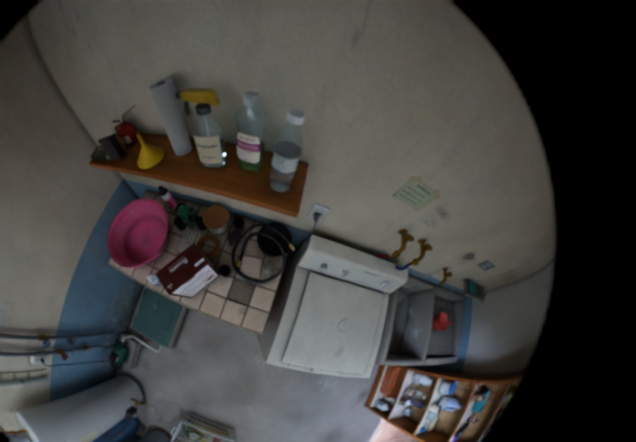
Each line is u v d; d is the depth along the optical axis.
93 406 0.614
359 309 0.781
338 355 0.698
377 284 0.789
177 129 0.433
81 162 0.693
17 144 0.281
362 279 0.800
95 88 0.381
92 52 0.234
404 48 0.119
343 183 0.528
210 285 0.884
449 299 0.855
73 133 0.565
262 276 0.901
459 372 0.462
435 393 0.501
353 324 0.753
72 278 0.808
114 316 1.294
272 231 0.963
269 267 0.852
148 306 1.505
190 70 0.325
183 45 0.257
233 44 0.246
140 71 0.330
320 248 0.772
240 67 0.299
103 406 0.690
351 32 0.149
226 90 0.368
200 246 0.938
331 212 0.695
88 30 0.151
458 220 0.361
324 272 0.857
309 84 0.292
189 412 1.211
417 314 0.887
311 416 1.174
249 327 0.806
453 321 0.755
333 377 1.342
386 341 0.736
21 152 0.318
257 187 0.475
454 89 0.109
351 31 0.147
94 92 0.399
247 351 1.492
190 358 1.454
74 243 0.795
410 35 0.086
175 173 0.500
